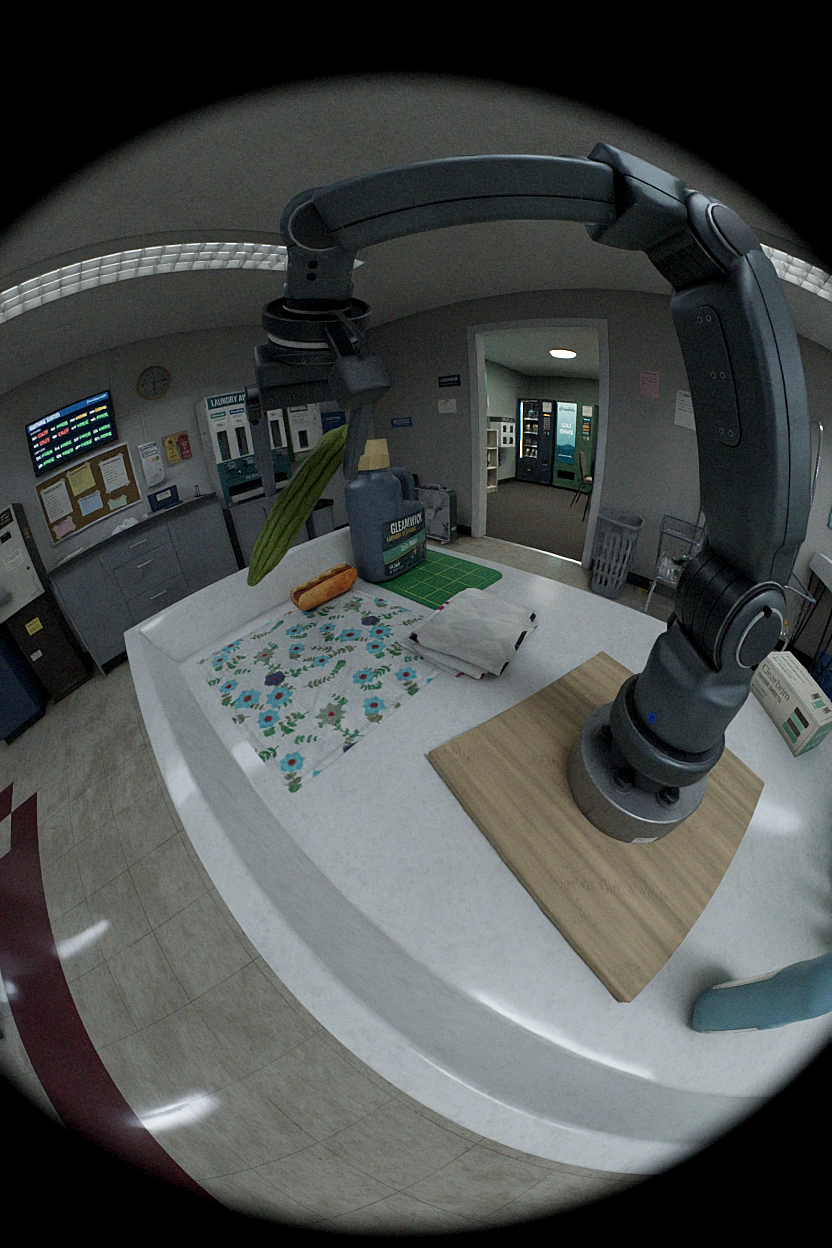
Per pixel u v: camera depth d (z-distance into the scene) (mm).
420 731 380
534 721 351
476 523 3174
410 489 676
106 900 717
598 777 238
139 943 623
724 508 114
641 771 201
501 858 252
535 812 266
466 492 3069
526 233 689
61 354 762
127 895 762
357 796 318
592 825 244
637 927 160
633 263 636
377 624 565
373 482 559
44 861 746
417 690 433
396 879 247
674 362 1138
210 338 1661
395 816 298
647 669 208
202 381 1851
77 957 469
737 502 101
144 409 1631
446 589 644
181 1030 405
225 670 497
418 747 362
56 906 603
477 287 1512
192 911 773
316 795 320
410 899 232
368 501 569
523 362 4045
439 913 219
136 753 1332
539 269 1070
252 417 187
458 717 391
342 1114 261
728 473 100
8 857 665
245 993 573
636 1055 72
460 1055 93
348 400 132
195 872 895
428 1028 113
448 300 1818
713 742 166
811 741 205
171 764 259
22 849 742
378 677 458
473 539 3229
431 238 862
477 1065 85
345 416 2853
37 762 1209
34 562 1294
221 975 608
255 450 220
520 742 331
